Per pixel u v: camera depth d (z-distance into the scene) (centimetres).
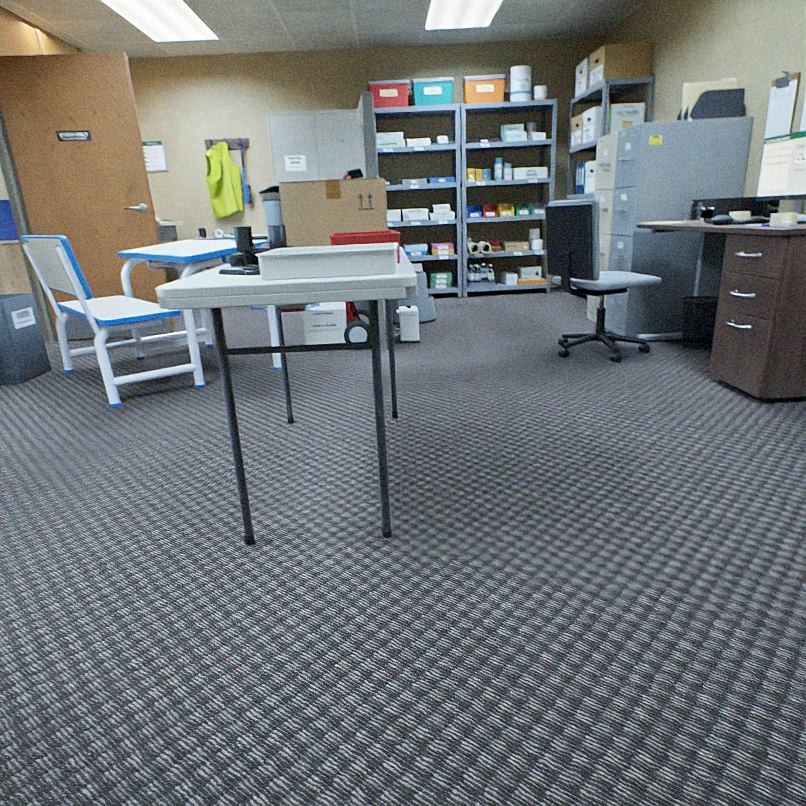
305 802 91.2
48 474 217.9
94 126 425.9
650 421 240.6
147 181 440.3
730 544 153.0
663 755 96.1
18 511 190.3
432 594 138.7
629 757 96.0
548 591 137.8
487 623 128.2
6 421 281.1
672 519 166.2
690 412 248.5
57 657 124.7
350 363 359.1
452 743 99.9
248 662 120.4
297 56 573.0
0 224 472.6
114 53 412.3
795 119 316.1
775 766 93.5
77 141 428.3
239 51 566.7
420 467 207.9
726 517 166.0
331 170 563.3
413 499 185.0
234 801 92.0
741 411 246.8
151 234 451.4
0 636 132.1
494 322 465.6
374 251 133.7
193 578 149.7
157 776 96.8
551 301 553.5
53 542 170.4
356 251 133.3
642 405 259.9
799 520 162.8
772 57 332.2
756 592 134.2
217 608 137.6
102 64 414.0
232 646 125.1
